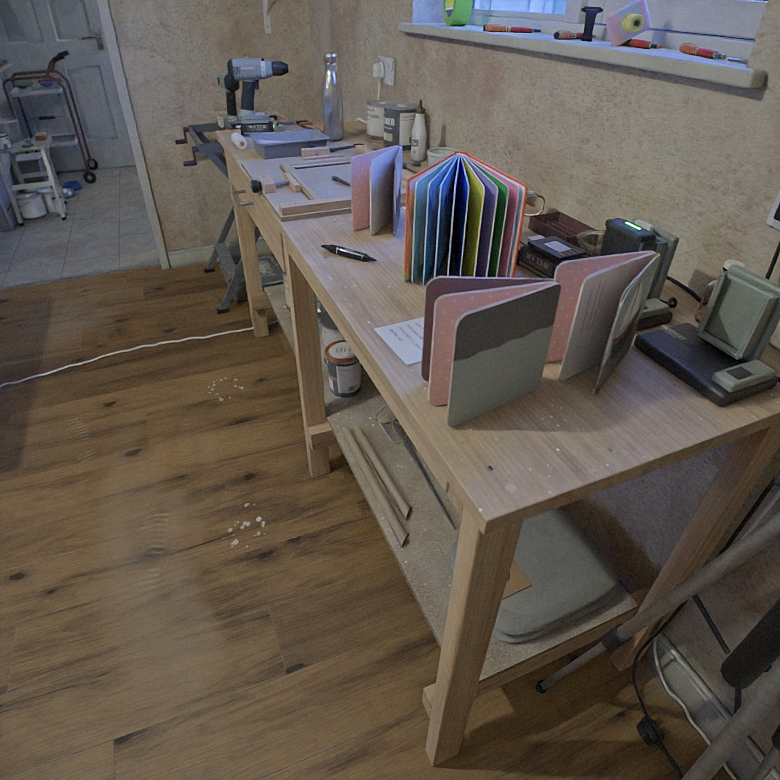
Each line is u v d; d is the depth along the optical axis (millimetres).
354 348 882
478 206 825
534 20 1322
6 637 1254
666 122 898
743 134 780
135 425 1890
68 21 3914
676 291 911
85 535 1505
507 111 1298
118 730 1101
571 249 920
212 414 1946
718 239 862
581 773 1053
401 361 724
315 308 1347
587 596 1059
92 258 3049
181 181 2719
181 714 1132
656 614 761
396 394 673
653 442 601
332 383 1626
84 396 2018
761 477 886
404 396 662
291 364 2210
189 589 1378
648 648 1231
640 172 976
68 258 3048
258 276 2207
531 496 535
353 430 1521
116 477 1688
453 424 615
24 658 1215
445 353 603
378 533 1534
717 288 692
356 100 2200
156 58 2371
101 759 1055
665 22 1008
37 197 3497
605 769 1059
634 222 823
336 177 1347
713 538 924
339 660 1238
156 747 1078
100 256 3072
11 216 3439
